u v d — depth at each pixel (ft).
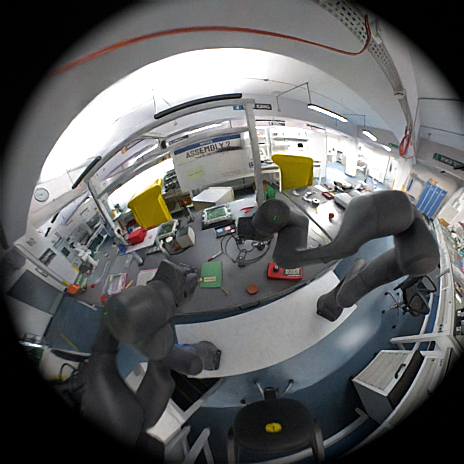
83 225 8.514
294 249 0.997
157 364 0.402
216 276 2.596
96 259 3.303
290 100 6.471
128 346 1.792
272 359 1.120
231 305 2.077
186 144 1.702
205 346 1.240
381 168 11.375
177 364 0.479
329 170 16.630
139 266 2.957
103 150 3.985
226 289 2.369
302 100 6.205
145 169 8.008
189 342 1.446
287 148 10.515
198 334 1.625
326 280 2.160
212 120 7.105
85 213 9.213
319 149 11.122
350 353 1.334
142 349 0.216
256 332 1.643
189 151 1.868
